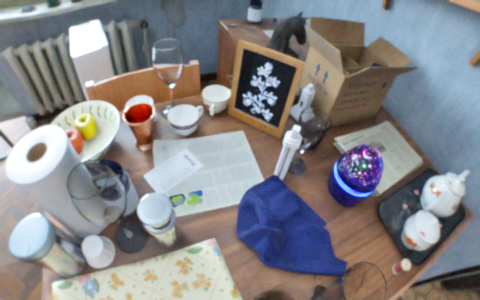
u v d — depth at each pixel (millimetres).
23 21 1009
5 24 1062
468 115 556
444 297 994
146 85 746
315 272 441
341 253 480
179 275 421
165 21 1585
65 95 1463
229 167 611
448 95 609
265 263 447
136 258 433
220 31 1229
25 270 902
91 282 375
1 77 1248
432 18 582
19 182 265
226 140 671
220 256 457
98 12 1307
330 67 638
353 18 918
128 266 415
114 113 597
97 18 1335
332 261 460
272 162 636
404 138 764
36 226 305
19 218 1073
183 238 477
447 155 656
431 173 657
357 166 488
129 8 1393
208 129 693
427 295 1004
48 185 293
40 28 1175
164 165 593
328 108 691
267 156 648
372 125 788
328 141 709
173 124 611
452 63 567
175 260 440
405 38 710
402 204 572
